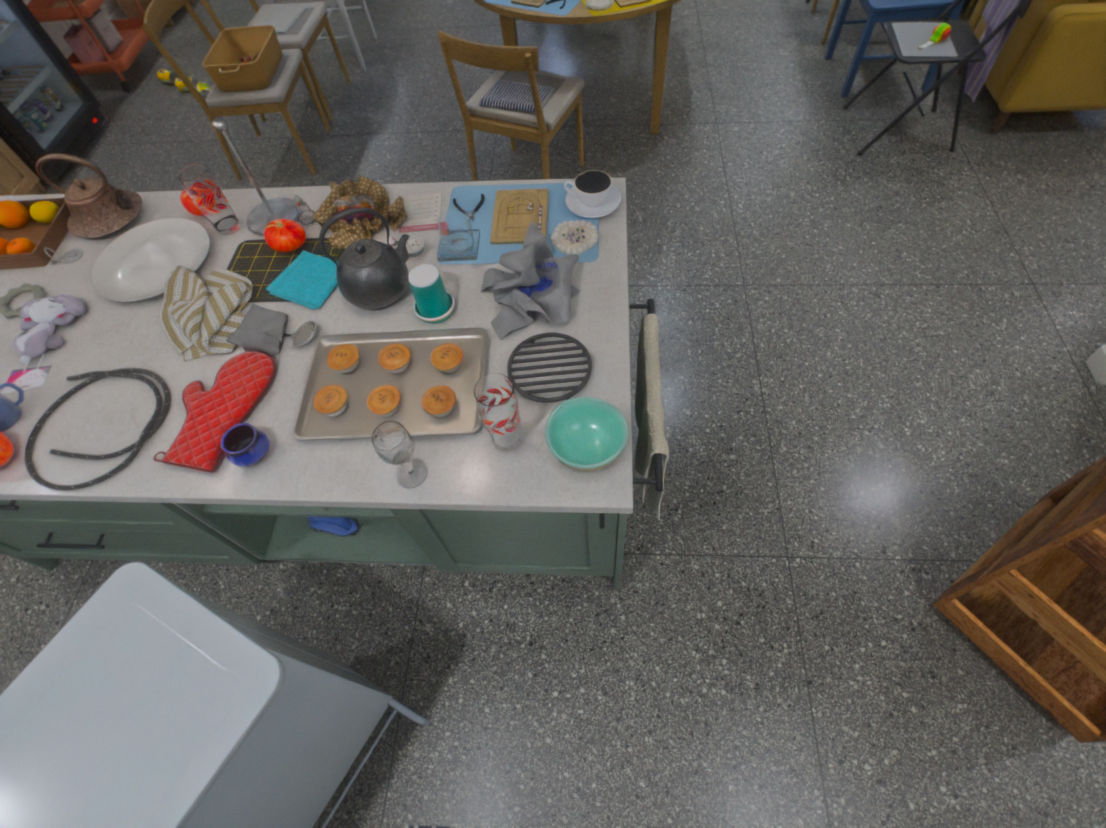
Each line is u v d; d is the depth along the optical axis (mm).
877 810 1554
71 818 845
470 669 1809
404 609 1920
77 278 1529
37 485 1202
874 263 2580
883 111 3159
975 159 2904
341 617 1919
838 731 1655
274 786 1261
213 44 2833
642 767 1642
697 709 1709
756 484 2068
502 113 2594
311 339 1344
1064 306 2388
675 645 1806
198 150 3394
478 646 1844
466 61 2331
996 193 2766
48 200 1649
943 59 2592
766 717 1686
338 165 3220
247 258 1519
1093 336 2302
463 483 1140
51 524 1633
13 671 1897
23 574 2073
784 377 2296
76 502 1497
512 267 1299
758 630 1812
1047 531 1489
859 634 1786
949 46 2638
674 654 1793
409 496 1133
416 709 1759
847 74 3177
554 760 1665
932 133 3033
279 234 1465
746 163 2998
